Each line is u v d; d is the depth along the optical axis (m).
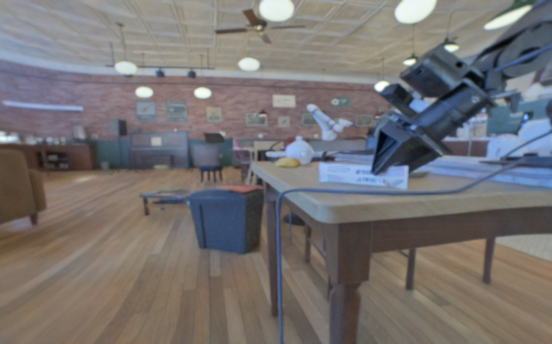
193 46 6.053
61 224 2.329
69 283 1.339
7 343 1.060
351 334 0.411
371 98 9.452
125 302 1.156
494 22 3.558
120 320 1.046
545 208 0.471
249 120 8.606
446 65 0.373
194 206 1.740
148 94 6.524
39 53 6.883
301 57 7.095
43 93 7.262
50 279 1.398
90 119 7.582
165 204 2.592
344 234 0.376
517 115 2.922
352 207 0.332
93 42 5.830
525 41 0.378
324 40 5.851
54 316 1.125
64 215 2.633
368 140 0.992
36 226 2.297
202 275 1.422
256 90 8.529
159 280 1.358
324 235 0.470
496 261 1.524
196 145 7.965
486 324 1.027
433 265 1.497
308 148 0.924
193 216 1.762
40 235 2.064
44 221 2.438
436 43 5.938
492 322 1.041
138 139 7.606
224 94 8.330
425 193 0.375
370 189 0.426
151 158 7.105
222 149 8.556
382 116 0.990
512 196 0.386
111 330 1.004
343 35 5.525
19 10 5.188
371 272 1.440
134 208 2.952
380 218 0.343
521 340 0.995
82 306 1.154
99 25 5.070
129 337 0.963
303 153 0.913
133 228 2.235
